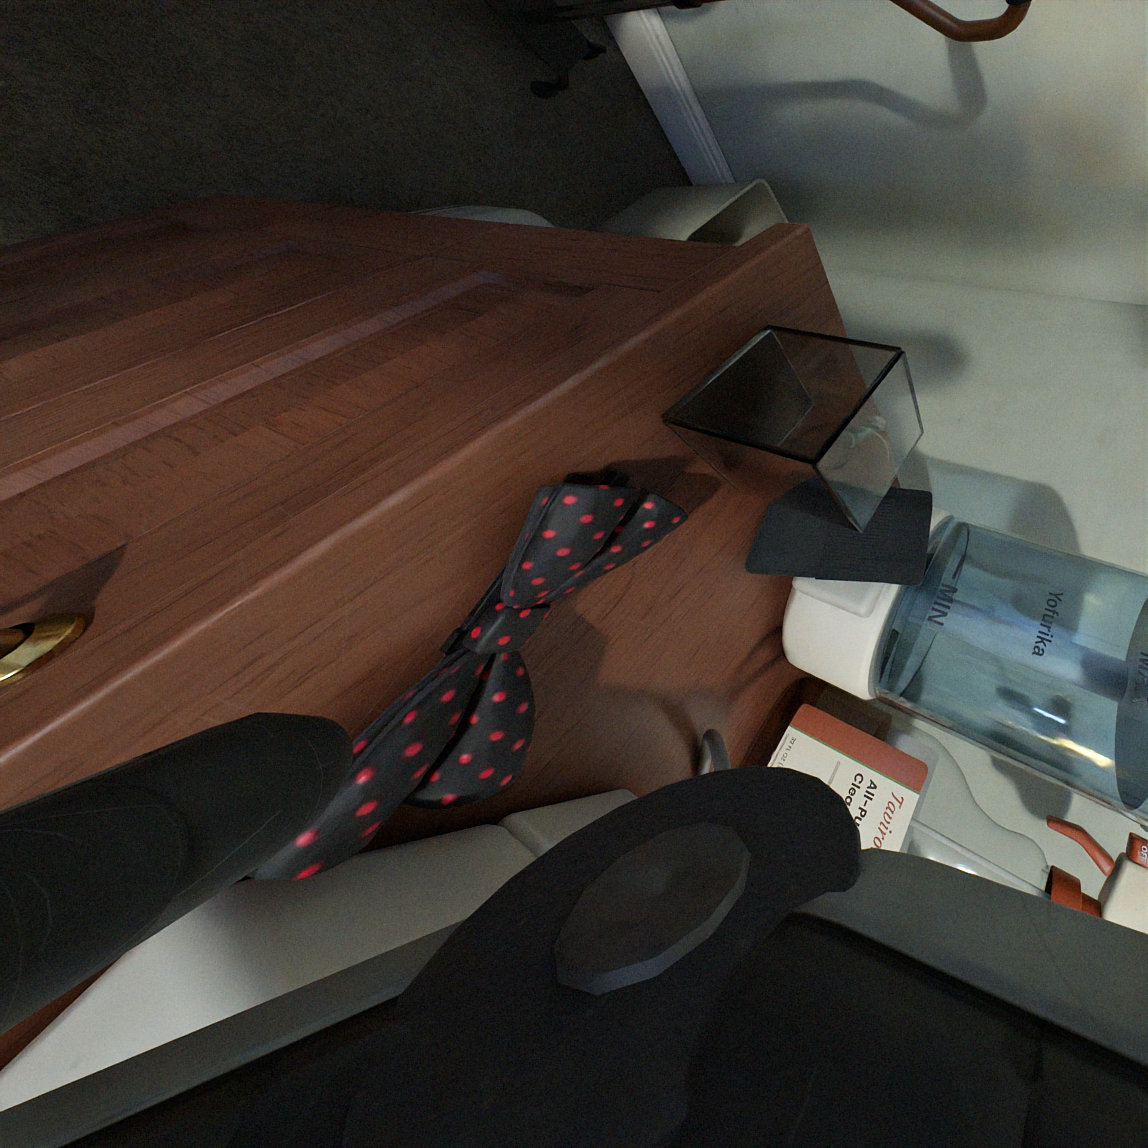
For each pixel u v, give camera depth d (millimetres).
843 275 1145
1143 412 704
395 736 119
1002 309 959
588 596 180
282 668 110
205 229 410
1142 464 632
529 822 169
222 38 521
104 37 465
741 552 263
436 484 127
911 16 677
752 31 778
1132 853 288
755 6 745
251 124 553
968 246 964
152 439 177
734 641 282
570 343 191
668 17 811
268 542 112
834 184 964
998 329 906
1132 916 270
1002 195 847
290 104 573
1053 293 980
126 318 262
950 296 1019
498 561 147
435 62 672
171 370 208
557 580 145
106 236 427
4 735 84
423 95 671
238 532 131
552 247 278
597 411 163
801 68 797
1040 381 780
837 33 732
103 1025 88
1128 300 926
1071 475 630
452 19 676
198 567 123
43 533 139
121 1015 89
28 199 455
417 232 328
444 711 126
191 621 98
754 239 228
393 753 117
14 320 275
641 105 945
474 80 714
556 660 175
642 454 184
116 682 90
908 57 722
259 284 290
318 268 306
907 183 899
